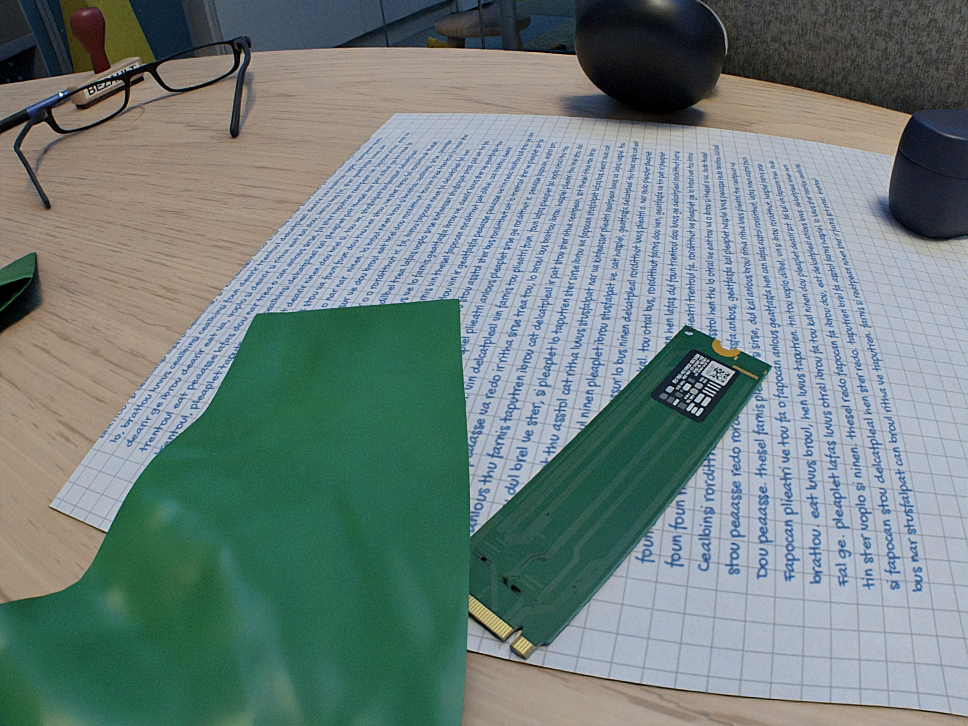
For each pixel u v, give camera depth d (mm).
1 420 135
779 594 87
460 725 76
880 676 74
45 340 159
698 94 214
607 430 114
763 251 157
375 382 128
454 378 128
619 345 134
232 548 85
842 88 262
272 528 91
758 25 264
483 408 124
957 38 220
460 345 135
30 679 59
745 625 85
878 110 242
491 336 140
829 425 111
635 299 146
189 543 84
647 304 144
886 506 96
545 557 96
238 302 160
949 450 102
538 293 150
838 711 72
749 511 100
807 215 170
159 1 1943
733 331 134
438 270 162
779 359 126
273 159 235
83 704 60
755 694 76
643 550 97
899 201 158
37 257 202
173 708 66
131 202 225
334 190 204
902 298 138
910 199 153
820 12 244
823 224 166
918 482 98
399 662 80
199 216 205
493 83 279
